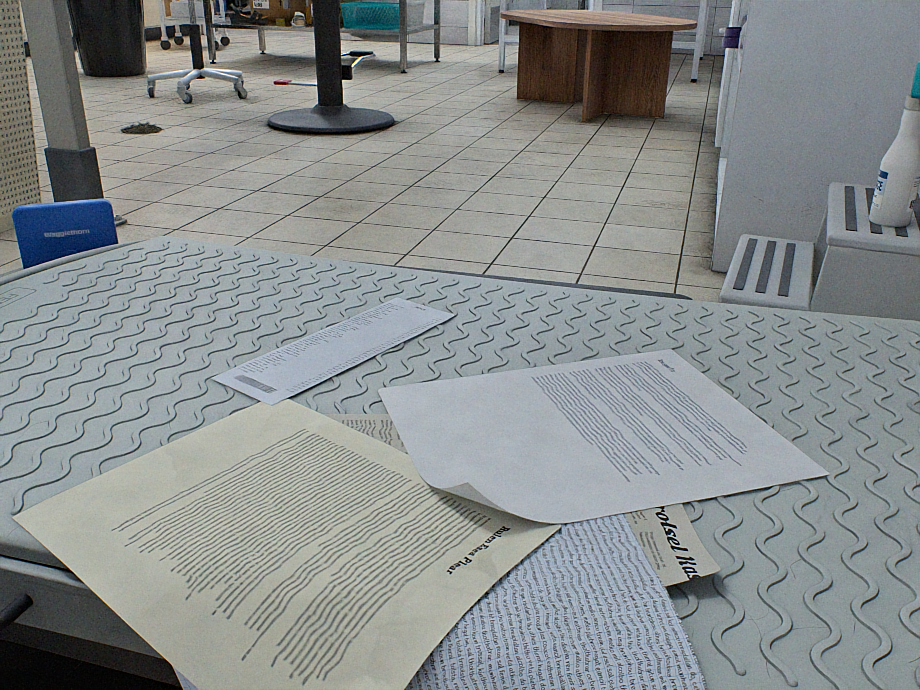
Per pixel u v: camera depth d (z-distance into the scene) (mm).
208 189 2463
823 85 1656
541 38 3977
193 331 803
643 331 813
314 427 635
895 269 1239
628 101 3726
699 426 646
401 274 955
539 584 475
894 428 652
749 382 717
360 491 557
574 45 3926
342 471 581
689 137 3293
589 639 439
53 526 524
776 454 610
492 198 2411
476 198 2409
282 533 514
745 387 711
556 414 659
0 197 2040
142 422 645
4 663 747
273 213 2241
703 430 640
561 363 749
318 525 520
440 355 761
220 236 2051
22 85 2043
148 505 543
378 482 568
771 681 420
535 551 504
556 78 4020
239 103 3914
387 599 465
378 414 656
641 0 6241
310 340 781
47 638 574
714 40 6209
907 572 497
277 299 876
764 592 477
